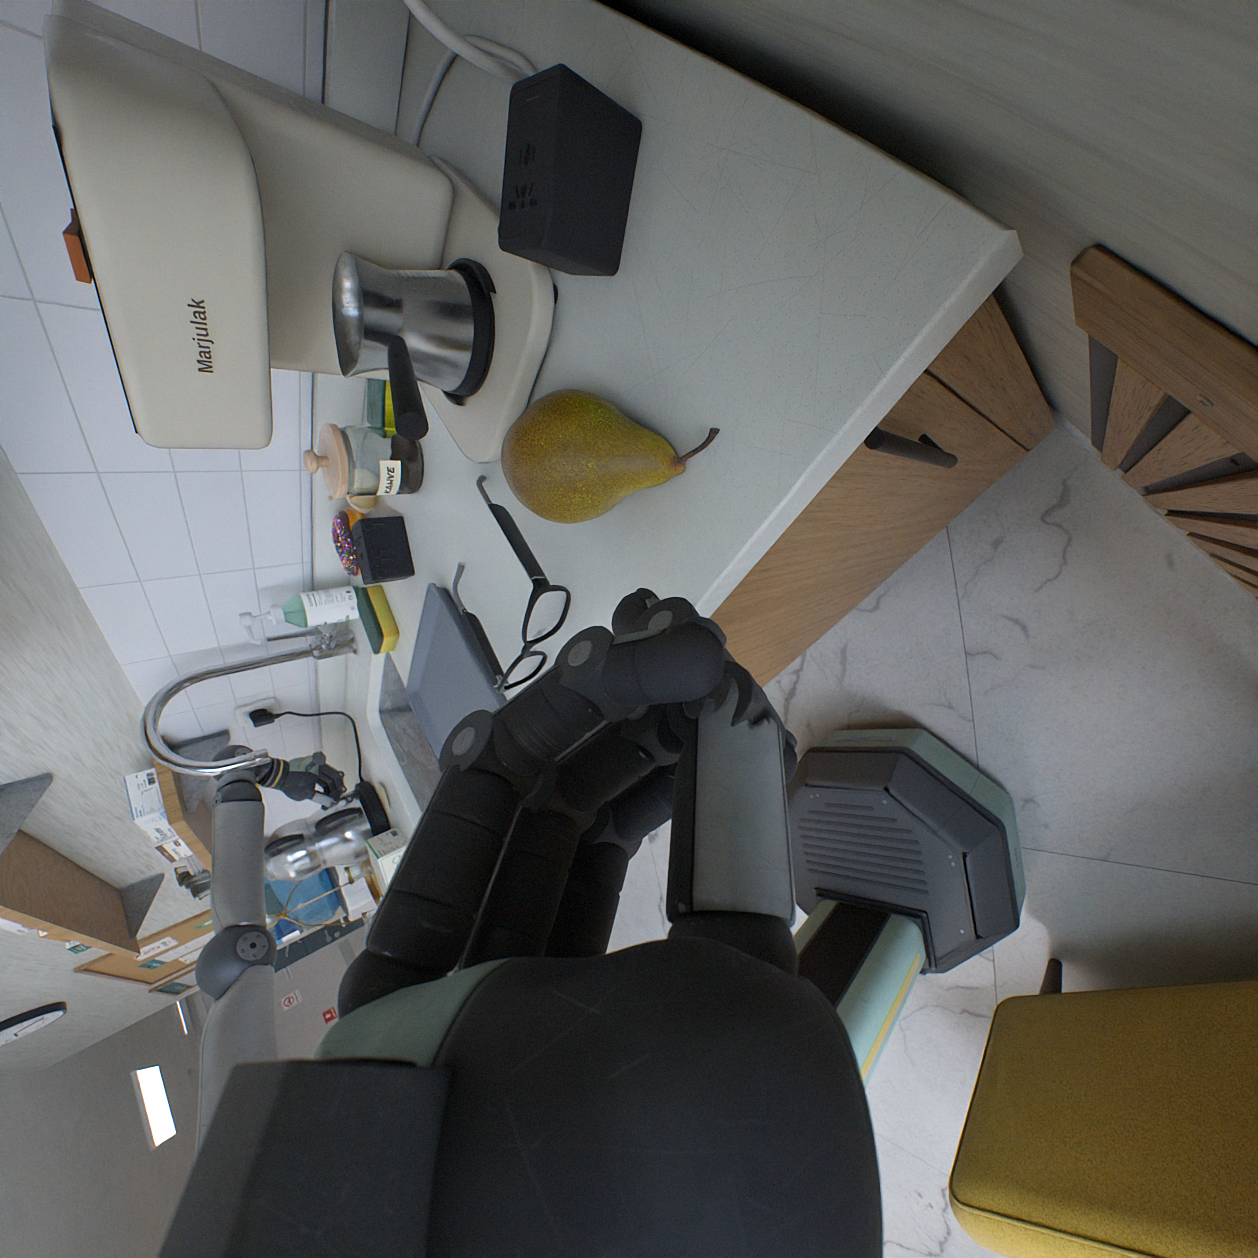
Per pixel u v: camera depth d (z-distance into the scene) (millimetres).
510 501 413
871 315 189
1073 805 885
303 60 363
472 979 67
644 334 273
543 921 105
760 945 72
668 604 136
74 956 1468
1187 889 779
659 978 59
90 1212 2234
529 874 107
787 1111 50
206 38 326
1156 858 804
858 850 970
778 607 600
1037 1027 773
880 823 923
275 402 575
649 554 311
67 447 477
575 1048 54
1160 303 145
